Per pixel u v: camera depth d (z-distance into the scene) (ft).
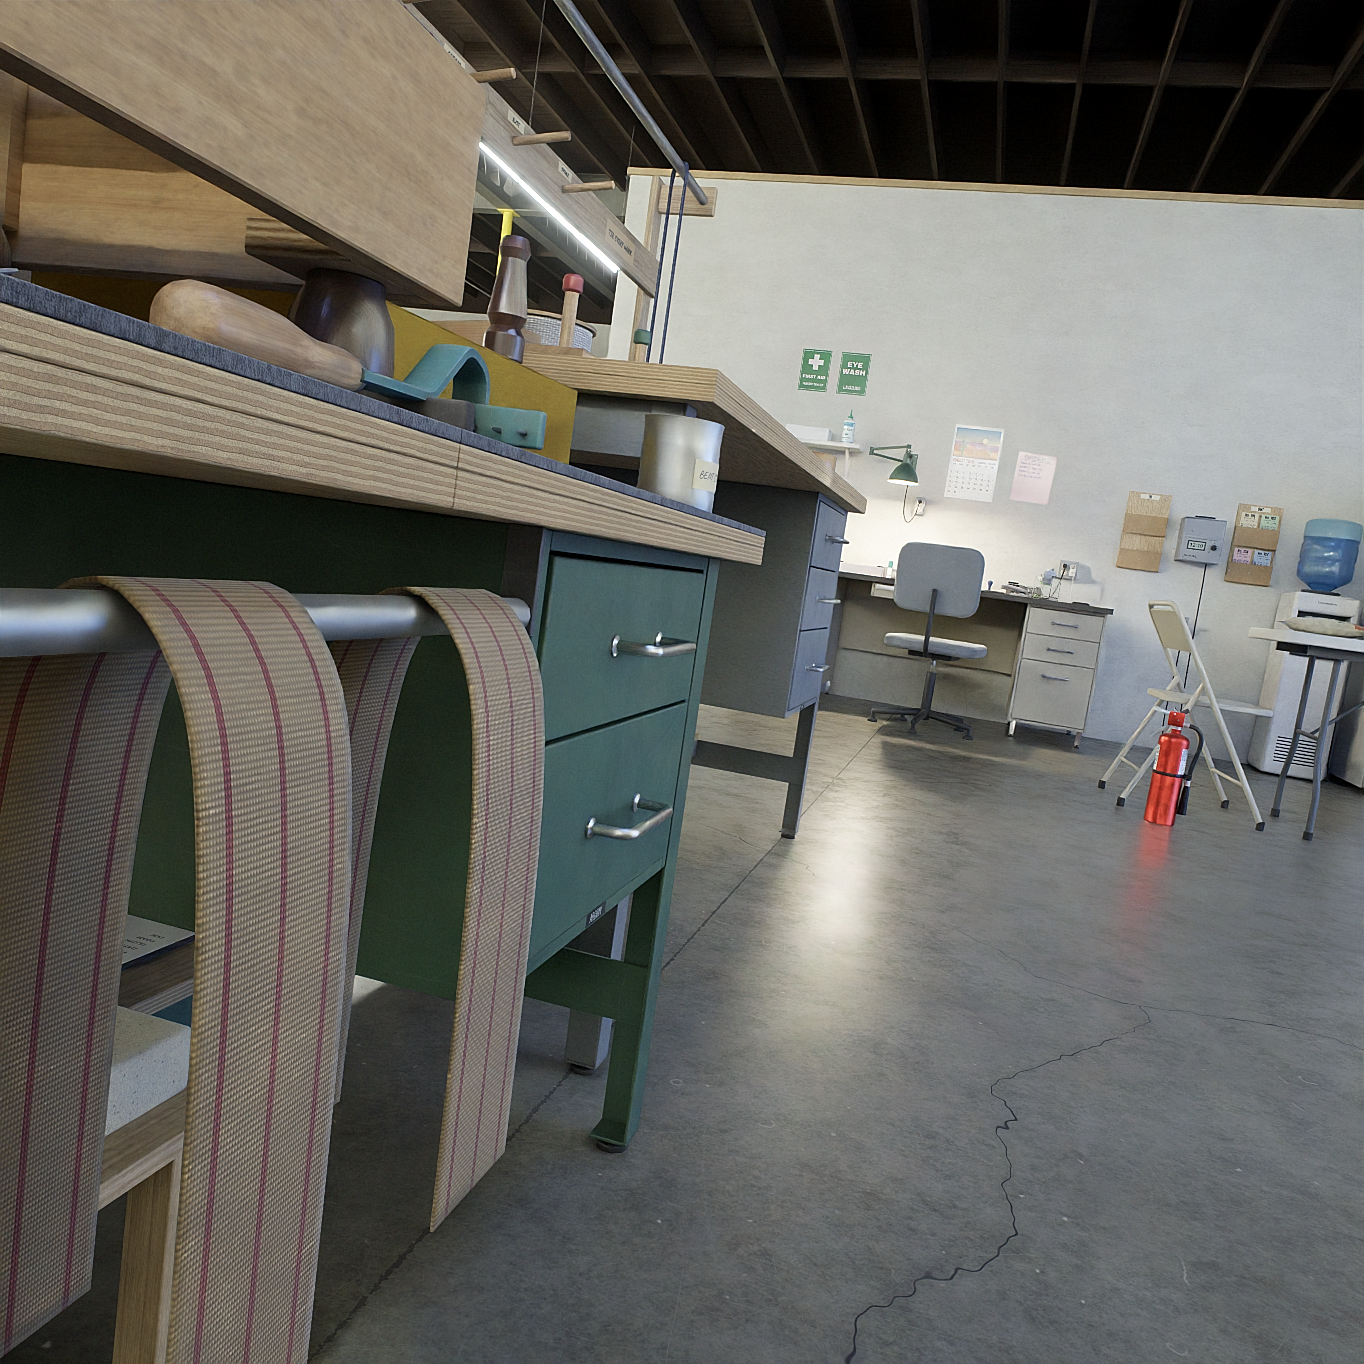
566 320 4.826
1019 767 15.563
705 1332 3.176
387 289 2.318
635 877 3.543
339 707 1.437
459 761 2.471
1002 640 21.057
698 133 36.499
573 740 2.731
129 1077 2.480
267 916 1.298
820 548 7.960
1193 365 20.004
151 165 2.498
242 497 2.577
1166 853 10.989
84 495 2.699
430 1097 4.266
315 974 1.410
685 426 3.655
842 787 12.071
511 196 42.944
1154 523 20.274
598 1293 3.277
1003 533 21.104
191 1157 1.219
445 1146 1.886
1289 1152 4.838
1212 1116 5.091
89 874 1.486
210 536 2.609
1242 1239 4.078
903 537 21.620
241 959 1.259
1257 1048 6.030
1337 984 7.416
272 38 1.702
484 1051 1.989
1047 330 20.638
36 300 0.933
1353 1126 5.201
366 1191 3.613
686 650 3.114
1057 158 35.149
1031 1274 3.677
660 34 30.639
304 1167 1.451
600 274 52.858
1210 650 20.255
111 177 2.530
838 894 7.870
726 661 7.854
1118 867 10.044
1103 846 10.892
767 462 6.099
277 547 2.561
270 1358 1.444
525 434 2.081
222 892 1.217
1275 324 19.598
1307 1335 3.560
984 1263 3.701
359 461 1.432
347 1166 3.736
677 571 3.378
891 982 6.245
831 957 6.520
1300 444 19.622
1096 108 31.348
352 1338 2.958
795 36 29.666
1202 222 19.802
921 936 7.170
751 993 5.785
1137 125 32.044
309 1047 1.419
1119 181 36.271
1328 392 19.445
